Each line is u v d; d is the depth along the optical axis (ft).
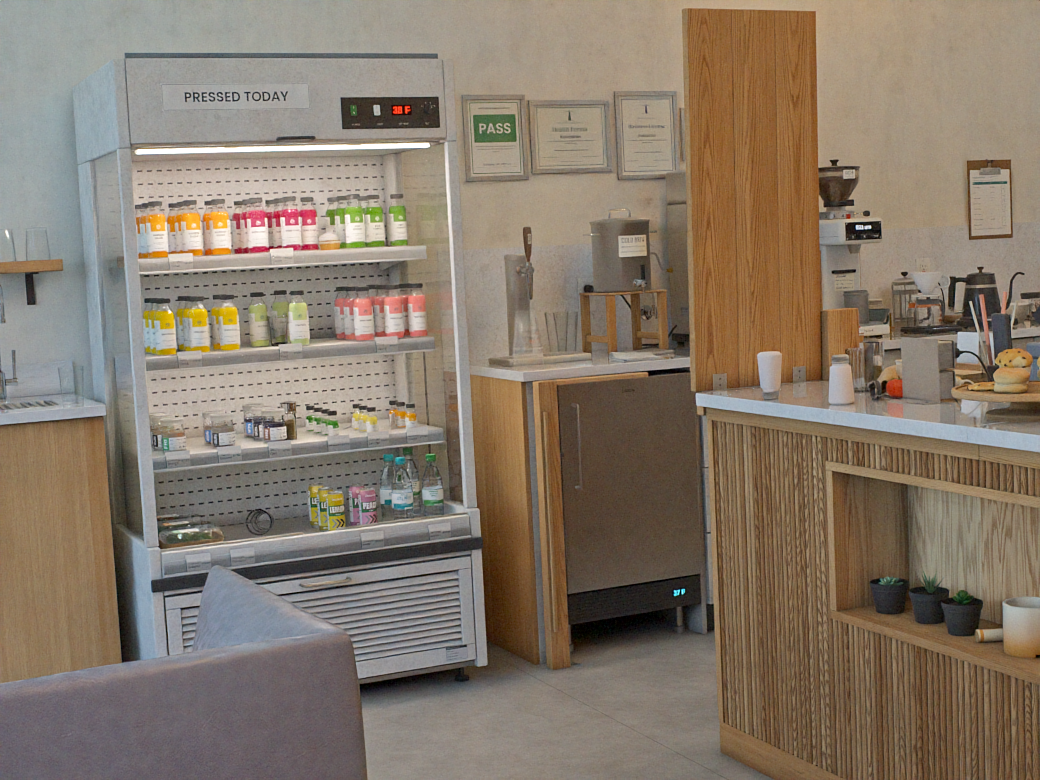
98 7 16.008
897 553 11.651
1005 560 10.744
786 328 13.266
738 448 12.511
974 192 20.787
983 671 10.071
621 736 13.702
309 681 7.904
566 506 16.225
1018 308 19.580
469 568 15.487
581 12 18.292
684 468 16.789
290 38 16.867
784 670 12.152
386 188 16.828
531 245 17.115
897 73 20.225
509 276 17.362
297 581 14.756
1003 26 20.909
